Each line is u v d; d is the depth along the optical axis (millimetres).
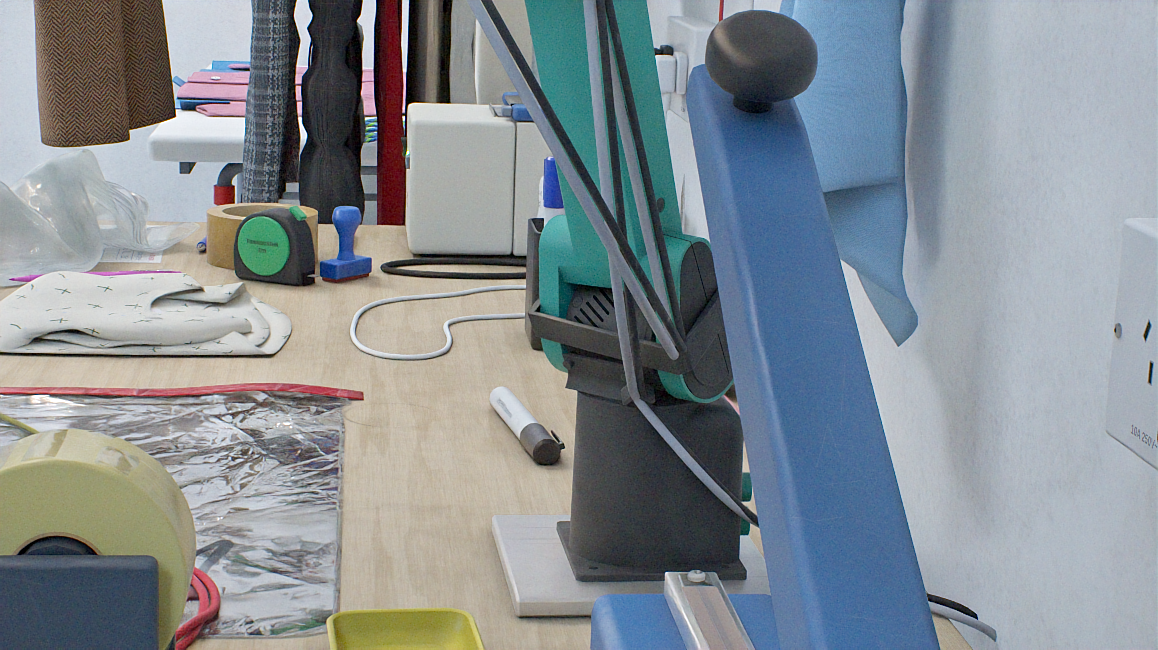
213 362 1533
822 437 664
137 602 785
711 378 1042
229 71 3909
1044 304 967
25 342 1538
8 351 1531
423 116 1988
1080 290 919
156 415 1377
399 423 1379
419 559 1103
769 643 886
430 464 1284
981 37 1070
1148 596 836
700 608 887
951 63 1124
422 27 2378
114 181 4169
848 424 670
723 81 778
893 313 1190
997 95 1042
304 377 1497
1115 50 880
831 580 619
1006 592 1017
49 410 1377
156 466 833
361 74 2395
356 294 1805
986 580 1050
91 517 794
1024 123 999
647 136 1001
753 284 720
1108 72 888
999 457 1031
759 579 1059
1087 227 911
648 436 1045
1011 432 1013
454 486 1239
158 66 2383
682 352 1005
